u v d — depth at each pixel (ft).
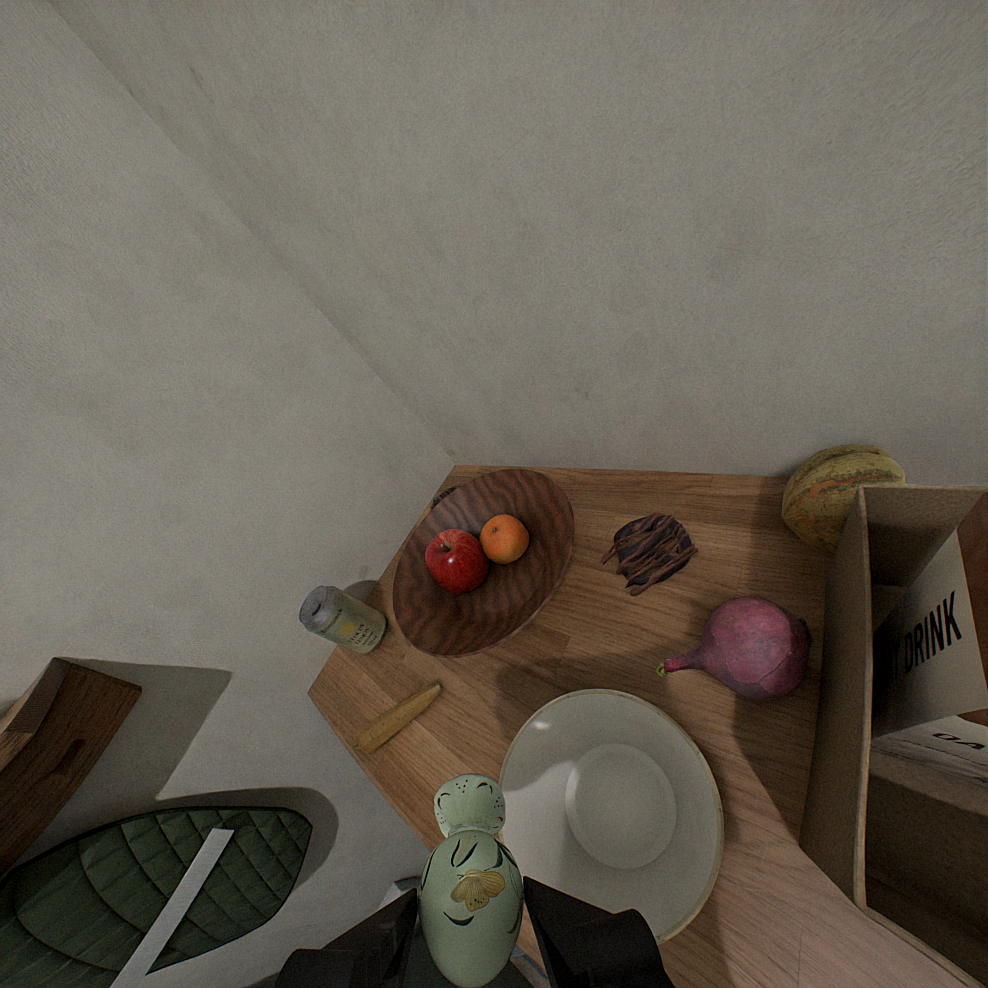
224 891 1.203
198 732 1.306
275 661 1.549
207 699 1.334
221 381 1.281
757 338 0.783
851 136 0.423
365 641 1.515
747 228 0.608
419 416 1.949
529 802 0.788
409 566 1.507
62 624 0.960
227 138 0.904
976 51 0.349
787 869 0.555
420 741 1.187
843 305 0.620
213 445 1.291
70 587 0.975
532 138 0.647
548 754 0.854
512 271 0.958
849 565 0.590
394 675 1.438
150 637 1.172
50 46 0.808
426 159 0.774
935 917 0.404
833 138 0.433
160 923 1.036
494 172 0.743
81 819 0.997
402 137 0.744
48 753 0.905
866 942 0.459
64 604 0.963
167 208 1.028
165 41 0.732
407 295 1.219
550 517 1.323
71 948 0.899
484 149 0.704
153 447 1.138
